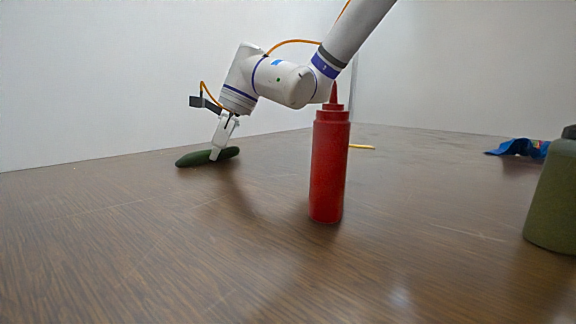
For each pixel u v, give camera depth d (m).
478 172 0.657
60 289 0.230
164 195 0.445
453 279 0.260
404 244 0.320
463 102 1.455
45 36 0.546
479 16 1.339
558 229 0.306
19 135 0.543
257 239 0.320
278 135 1.145
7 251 0.280
